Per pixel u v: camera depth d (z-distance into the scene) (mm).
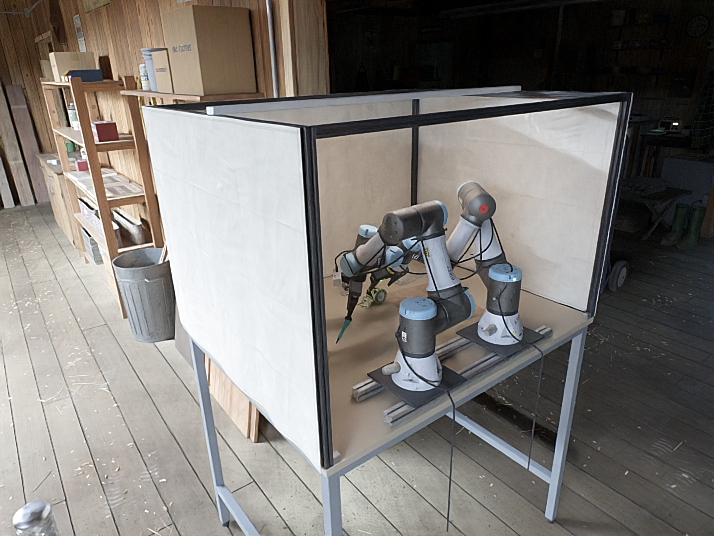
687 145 6194
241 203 1030
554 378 2855
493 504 2050
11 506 2105
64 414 2667
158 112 1294
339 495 1101
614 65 7206
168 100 2895
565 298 1707
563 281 1695
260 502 2089
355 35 9696
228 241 1127
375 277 1582
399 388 1232
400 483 2165
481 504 2054
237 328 1218
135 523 2009
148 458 2346
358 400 1242
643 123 6653
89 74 3221
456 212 2002
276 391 1107
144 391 2841
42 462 2340
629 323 3427
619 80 7200
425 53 10856
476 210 1322
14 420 2631
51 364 3134
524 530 1932
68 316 3751
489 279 1399
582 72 7301
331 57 9659
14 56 6695
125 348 3291
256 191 943
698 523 1940
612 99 1328
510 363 1386
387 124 884
